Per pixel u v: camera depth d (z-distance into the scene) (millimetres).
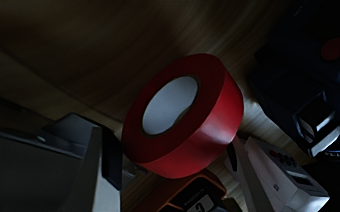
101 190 83
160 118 121
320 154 210
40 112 117
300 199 152
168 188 171
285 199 153
